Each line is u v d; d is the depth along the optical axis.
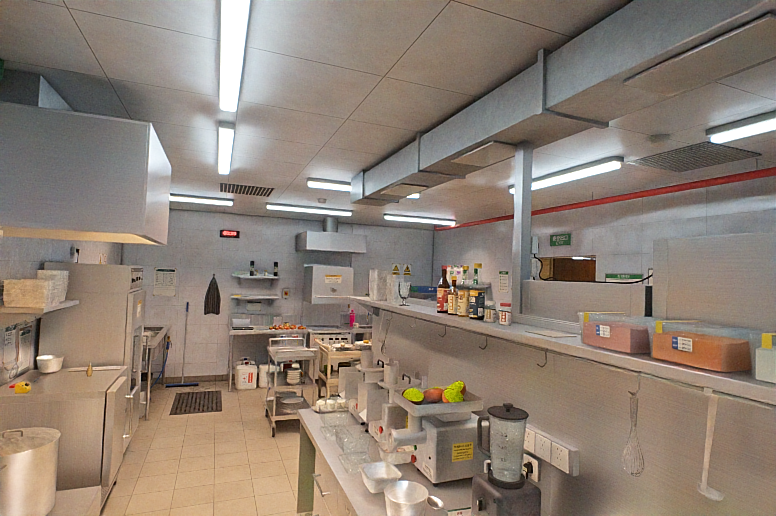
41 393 2.765
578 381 1.637
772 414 1.066
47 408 2.760
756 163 2.966
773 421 1.064
